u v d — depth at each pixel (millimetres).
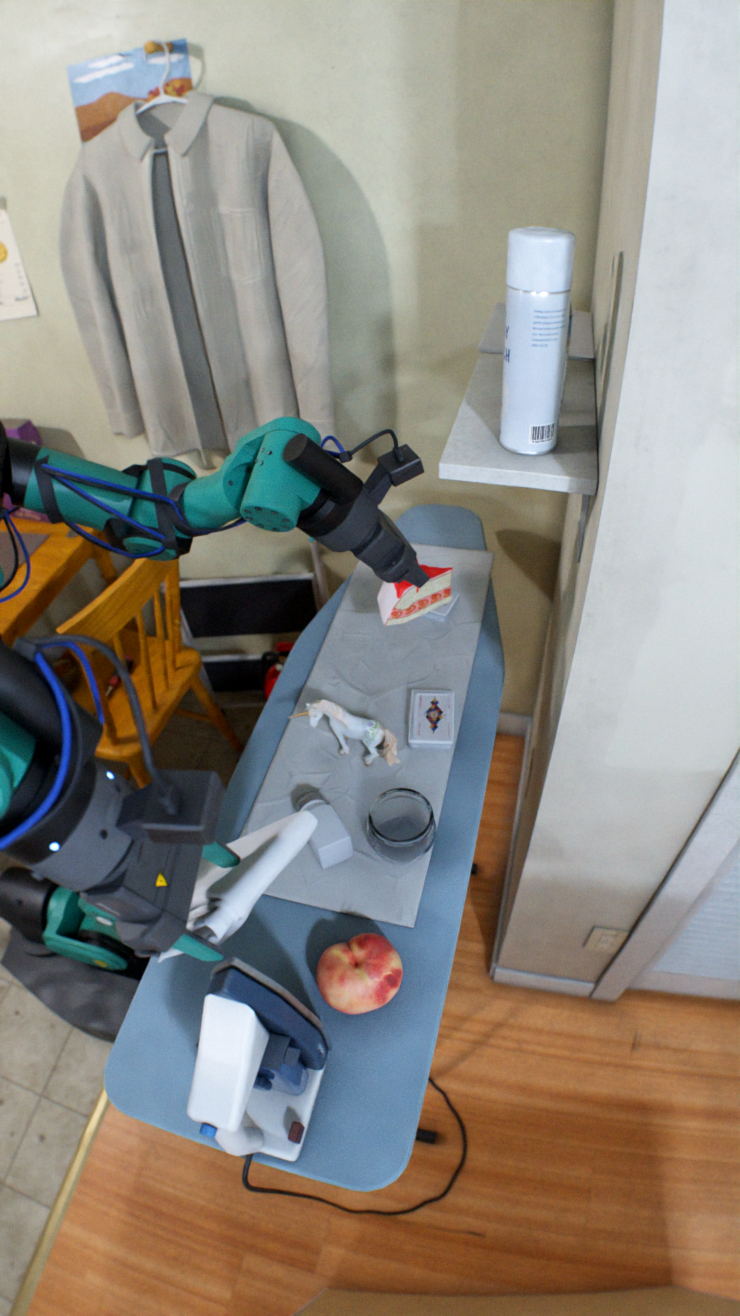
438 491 1531
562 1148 1225
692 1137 1206
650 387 509
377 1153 586
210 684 1943
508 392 663
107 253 1237
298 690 1053
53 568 1558
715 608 643
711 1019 1393
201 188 1077
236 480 782
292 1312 1007
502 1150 1233
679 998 1440
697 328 464
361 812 886
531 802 1226
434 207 1089
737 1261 1004
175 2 889
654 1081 1307
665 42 330
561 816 965
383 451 1491
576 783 901
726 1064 1311
